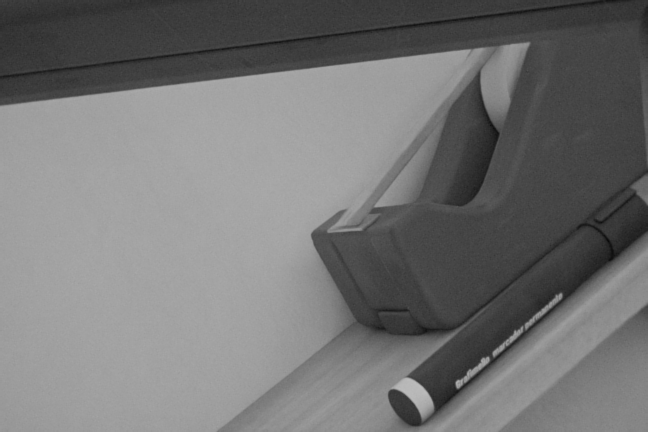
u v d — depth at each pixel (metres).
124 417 0.784
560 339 0.708
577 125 0.793
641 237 0.747
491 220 0.768
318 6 0.203
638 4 0.207
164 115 0.799
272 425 0.770
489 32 0.215
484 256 0.766
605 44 0.803
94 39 0.211
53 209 0.771
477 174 0.823
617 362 0.919
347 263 0.788
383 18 0.208
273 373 0.821
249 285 0.816
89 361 0.777
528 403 0.699
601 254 0.734
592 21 0.213
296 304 0.828
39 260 0.767
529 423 0.890
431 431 0.679
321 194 0.837
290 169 0.829
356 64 0.849
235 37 0.213
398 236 0.746
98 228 0.781
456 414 0.683
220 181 0.811
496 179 0.782
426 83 0.868
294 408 0.775
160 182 0.797
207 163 0.808
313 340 0.832
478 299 0.764
